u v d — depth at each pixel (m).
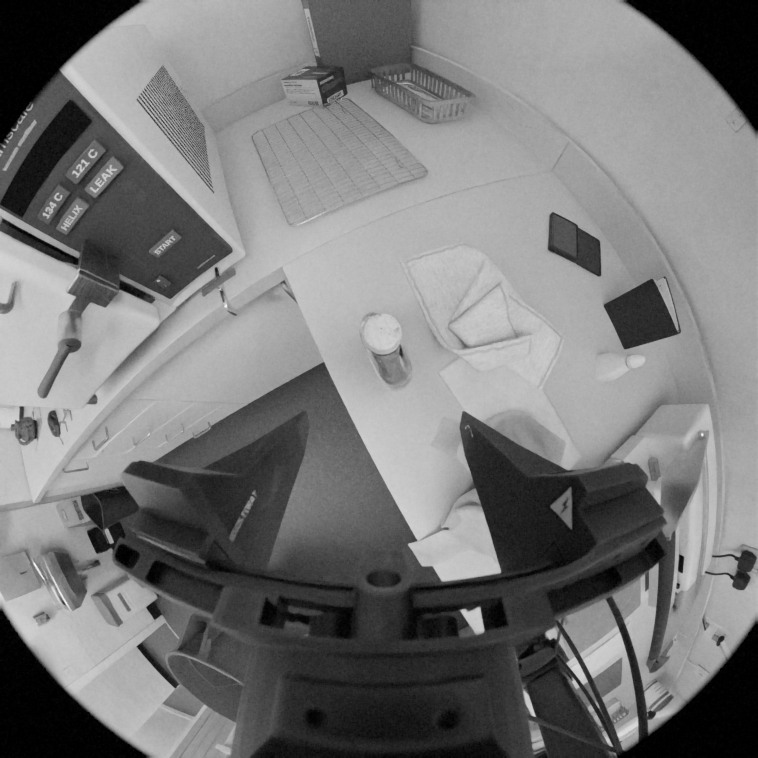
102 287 0.159
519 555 0.068
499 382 0.331
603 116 0.190
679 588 0.163
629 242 0.301
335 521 1.180
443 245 0.357
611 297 0.336
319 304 0.355
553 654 0.160
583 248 0.345
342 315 0.352
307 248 0.367
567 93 0.210
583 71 0.144
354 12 0.200
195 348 0.508
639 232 0.268
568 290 0.341
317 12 0.178
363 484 1.195
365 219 0.368
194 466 1.243
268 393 1.265
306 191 0.382
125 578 0.995
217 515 0.057
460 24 0.211
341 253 0.363
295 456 0.107
